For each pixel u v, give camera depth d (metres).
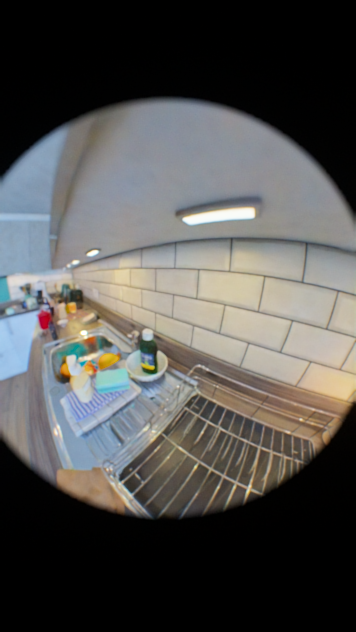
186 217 0.180
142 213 0.188
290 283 0.221
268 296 0.264
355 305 0.109
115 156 0.061
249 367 0.326
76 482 0.085
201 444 0.204
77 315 1.007
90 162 0.061
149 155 0.064
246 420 0.237
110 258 0.757
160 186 0.112
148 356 0.418
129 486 0.104
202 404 0.322
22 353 1.011
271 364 0.278
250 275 0.288
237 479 0.100
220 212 0.144
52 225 0.151
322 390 0.166
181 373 0.460
